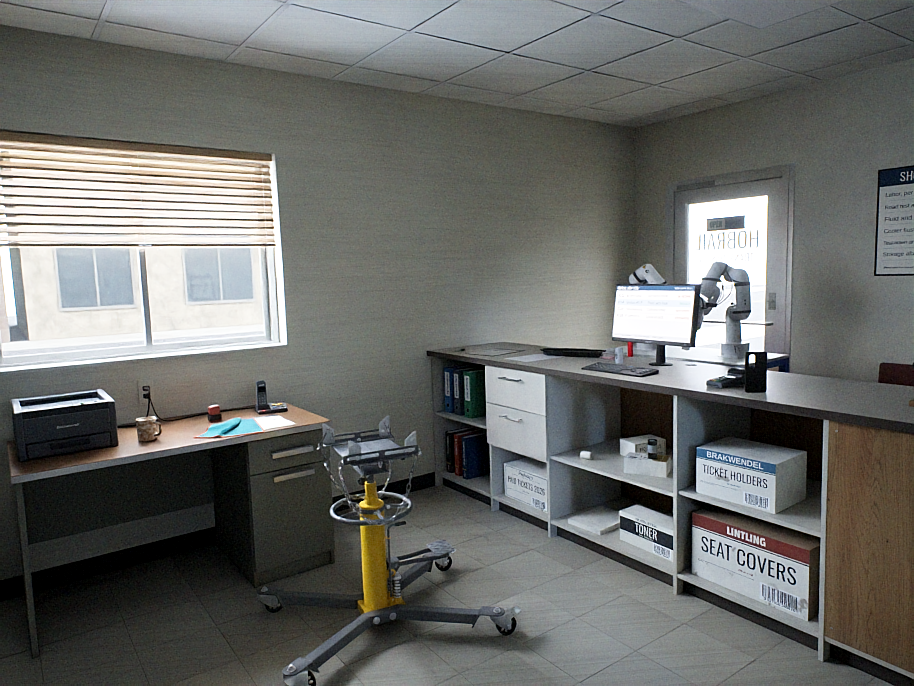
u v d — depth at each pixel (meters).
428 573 3.156
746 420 3.123
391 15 2.888
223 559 3.389
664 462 3.061
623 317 3.463
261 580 3.089
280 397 3.750
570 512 3.606
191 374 3.453
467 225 4.450
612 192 5.284
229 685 2.346
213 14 2.825
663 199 5.227
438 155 4.273
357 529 3.725
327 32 3.067
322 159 3.802
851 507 2.253
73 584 3.171
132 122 3.211
